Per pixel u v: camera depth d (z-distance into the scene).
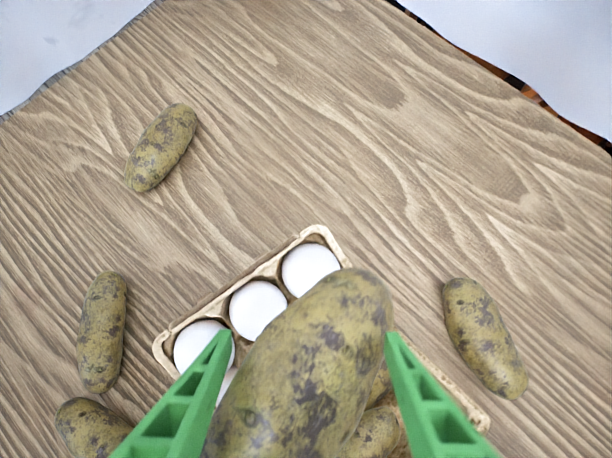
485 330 0.303
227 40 0.446
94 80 0.438
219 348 0.121
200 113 0.418
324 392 0.118
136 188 0.373
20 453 0.324
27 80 0.424
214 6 0.463
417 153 0.391
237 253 0.368
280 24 0.450
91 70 0.443
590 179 0.375
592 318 0.336
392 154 0.392
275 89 0.423
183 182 0.394
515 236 0.361
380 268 0.358
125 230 0.381
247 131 0.408
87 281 0.367
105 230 0.382
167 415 0.096
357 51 0.433
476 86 0.412
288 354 0.120
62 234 0.383
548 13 0.343
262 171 0.393
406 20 0.443
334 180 0.387
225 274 0.363
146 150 0.366
